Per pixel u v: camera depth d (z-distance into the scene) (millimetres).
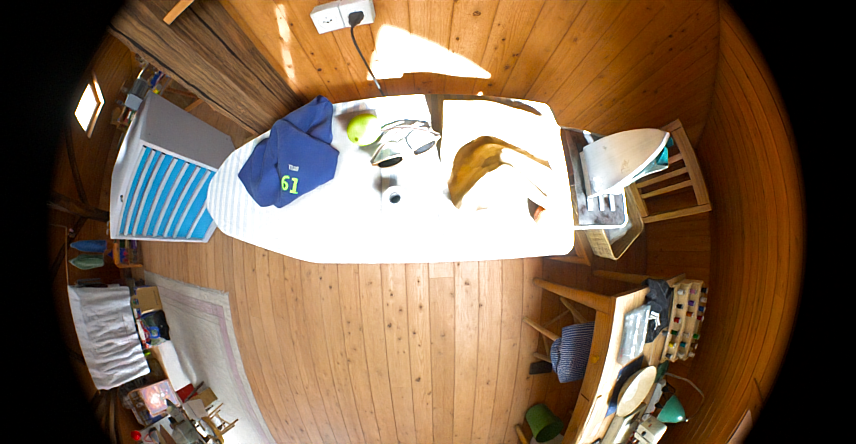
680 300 493
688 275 787
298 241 416
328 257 415
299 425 1201
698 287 415
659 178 564
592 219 436
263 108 474
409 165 425
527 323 1264
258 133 586
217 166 983
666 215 583
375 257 415
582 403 598
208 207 423
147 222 595
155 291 1200
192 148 765
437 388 1238
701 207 381
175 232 891
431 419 1221
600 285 1275
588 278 1278
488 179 420
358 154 426
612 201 435
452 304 1273
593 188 393
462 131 370
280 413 1207
